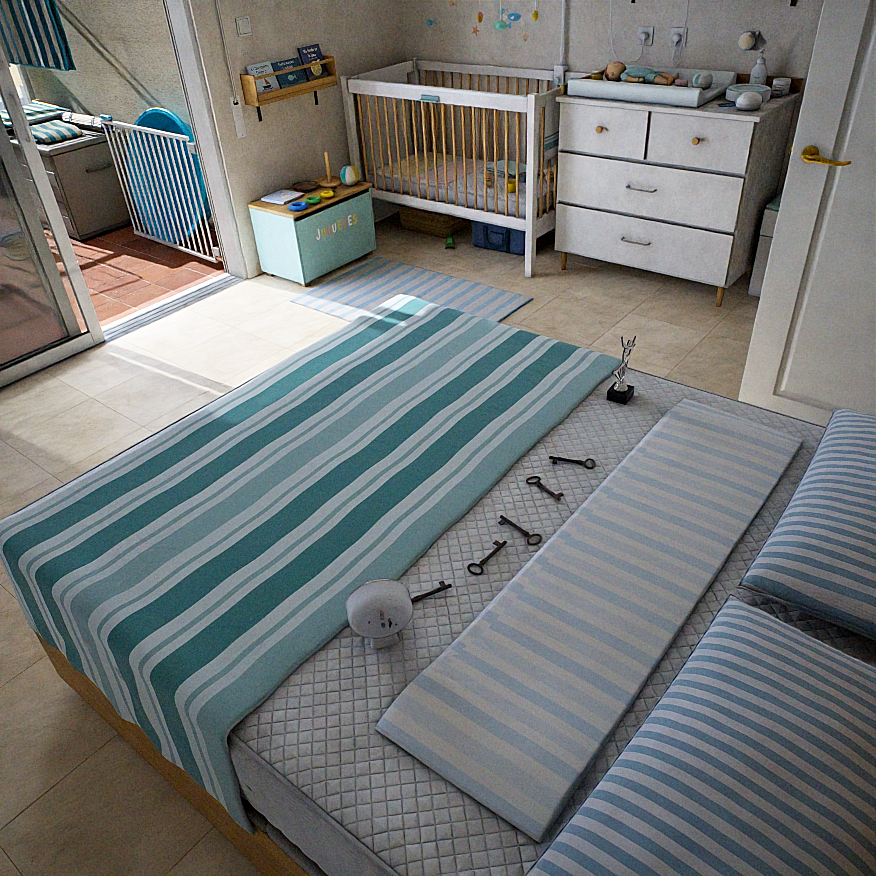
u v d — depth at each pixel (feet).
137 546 5.384
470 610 4.744
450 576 4.993
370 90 13.672
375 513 5.528
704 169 11.077
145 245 15.908
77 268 11.554
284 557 5.206
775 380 8.791
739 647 3.926
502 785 3.727
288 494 5.766
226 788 4.515
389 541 5.275
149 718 4.939
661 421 6.223
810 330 8.252
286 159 13.874
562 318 12.087
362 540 5.300
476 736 3.944
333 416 6.616
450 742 3.935
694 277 11.938
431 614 4.736
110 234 16.598
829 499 4.790
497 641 4.480
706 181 11.079
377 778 3.867
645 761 3.434
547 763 3.787
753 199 11.276
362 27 14.242
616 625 4.528
